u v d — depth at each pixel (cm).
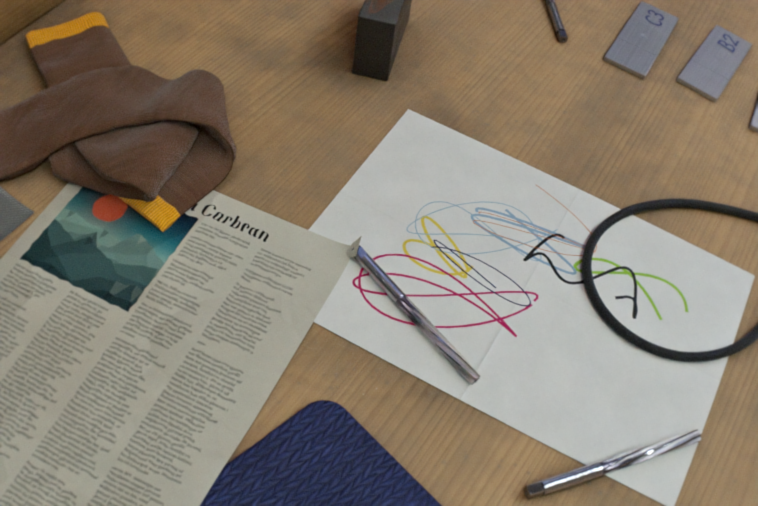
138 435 51.1
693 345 59.0
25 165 61.8
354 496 49.9
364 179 65.4
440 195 65.2
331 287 59.1
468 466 52.2
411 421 53.7
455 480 51.5
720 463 53.6
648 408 55.6
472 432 53.6
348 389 54.7
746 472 53.3
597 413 55.1
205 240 60.5
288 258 60.2
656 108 74.0
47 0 73.3
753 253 64.9
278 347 55.9
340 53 74.1
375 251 61.4
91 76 66.5
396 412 54.0
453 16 78.8
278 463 50.7
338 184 65.0
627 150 70.3
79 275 57.7
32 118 63.9
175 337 55.6
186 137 62.7
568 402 55.4
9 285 56.6
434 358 56.6
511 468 52.3
